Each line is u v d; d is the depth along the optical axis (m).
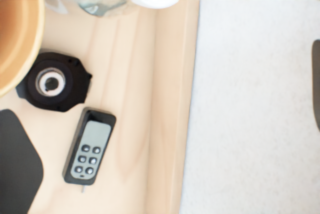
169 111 0.407
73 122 0.399
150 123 0.457
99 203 0.458
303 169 0.266
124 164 0.459
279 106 0.282
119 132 0.438
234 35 0.322
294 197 0.276
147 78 0.434
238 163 0.337
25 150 0.075
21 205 0.069
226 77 0.340
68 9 0.301
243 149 0.329
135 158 0.465
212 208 0.386
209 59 0.361
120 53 0.403
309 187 0.262
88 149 0.399
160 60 0.413
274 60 0.281
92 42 0.380
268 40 0.284
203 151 0.390
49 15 0.345
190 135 0.411
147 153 0.474
